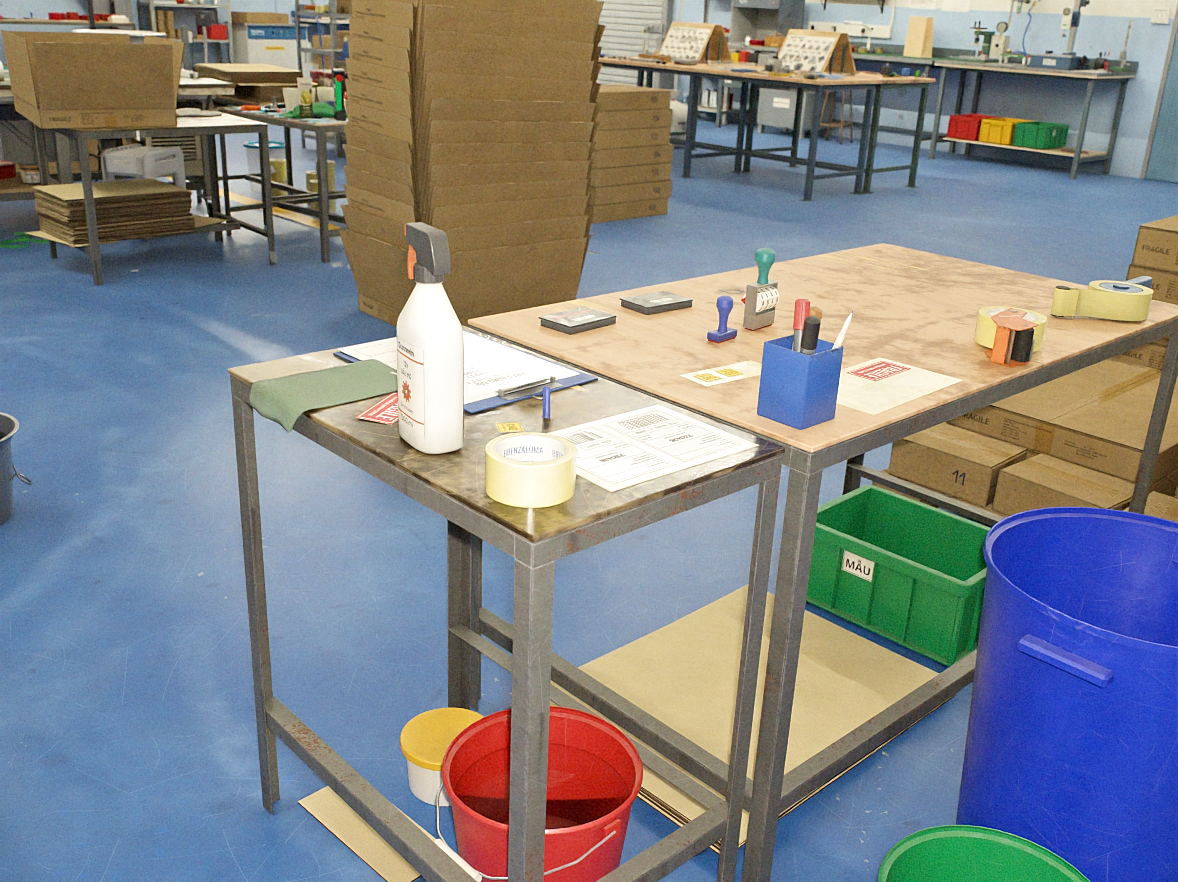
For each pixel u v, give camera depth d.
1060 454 2.838
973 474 2.749
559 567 2.670
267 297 4.832
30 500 2.879
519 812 1.269
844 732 2.062
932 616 2.335
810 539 1.460
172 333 4.283
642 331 1.848
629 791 1.612
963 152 10.974
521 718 1.224
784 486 3.180
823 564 2.507
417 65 4.010
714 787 1.676
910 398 1.586
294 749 1.709
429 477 1.257
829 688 2.193
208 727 2.039
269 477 3.079
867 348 1.814
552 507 1.198
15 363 3.875
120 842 1.759
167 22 13.653
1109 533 1.759
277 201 6.123
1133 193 8.954
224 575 2.562
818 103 7.643
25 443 3.225
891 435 1.523
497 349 1.701
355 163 4.441
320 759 1.655
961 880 1.509
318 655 2.274
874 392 1.604
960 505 2.615
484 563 2.672
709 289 2.139
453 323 1.277
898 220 7.313
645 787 1.893
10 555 2.605
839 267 2.372
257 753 1.977
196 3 14.155
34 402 3.534
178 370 3.883
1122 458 2.726
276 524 2.815
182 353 4.061
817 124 7.701
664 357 1.719
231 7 14.465
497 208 4.298
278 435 3.368
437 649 2.314
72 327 4.297
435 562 2.665
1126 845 1.514
